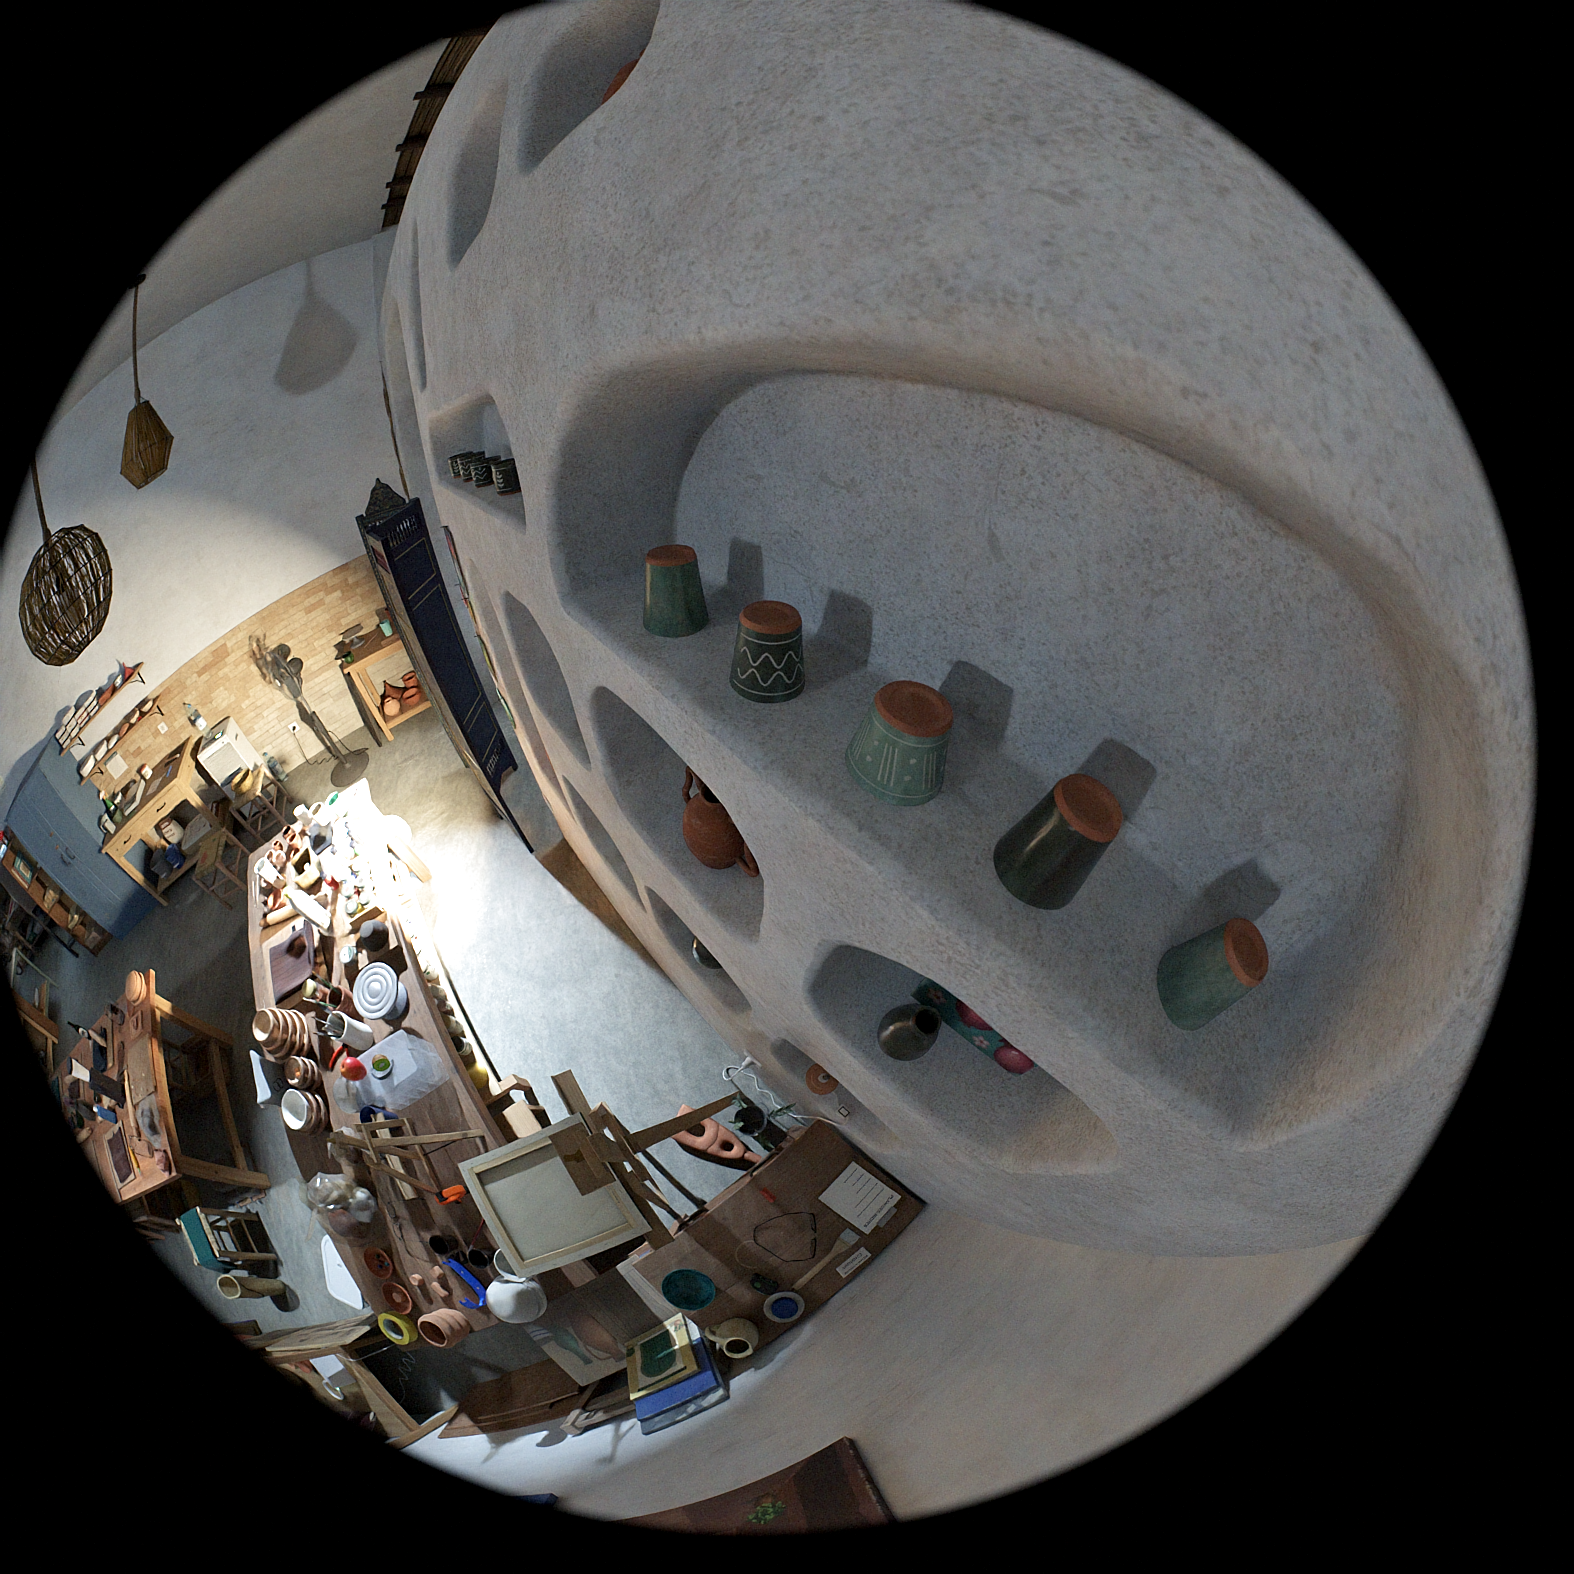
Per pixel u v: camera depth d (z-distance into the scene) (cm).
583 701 63.7
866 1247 73.5
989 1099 45.9
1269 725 16.7
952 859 27.5
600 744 69.7
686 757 43.2
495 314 29.9
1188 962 18.1
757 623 34.0
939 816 30.0
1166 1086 15.4
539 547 48.6
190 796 159.3
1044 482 22.4
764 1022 83.3
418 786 267.1
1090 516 21.3
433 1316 32.1
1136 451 16.7
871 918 31.7
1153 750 24.6
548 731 104.4
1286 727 15.6
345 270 93.9
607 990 189.0
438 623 186.0
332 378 146.0
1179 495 16.1
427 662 142.8
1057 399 14.8
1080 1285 22.5
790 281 12.1
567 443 34.0
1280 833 17.4
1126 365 6.9
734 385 34.6
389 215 75.2
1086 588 23.9
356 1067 72.8
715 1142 139.6
